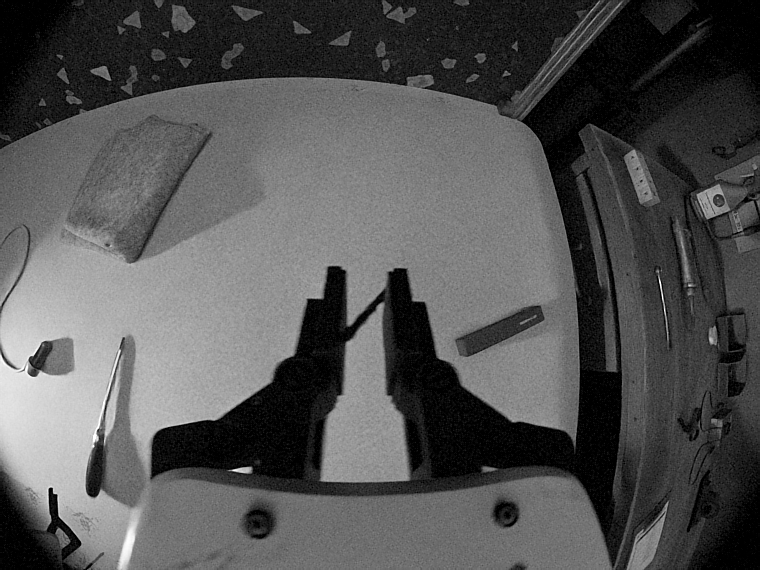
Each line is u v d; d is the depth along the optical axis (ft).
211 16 0.780
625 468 1.042
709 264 1.543
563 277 1.384
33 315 0.749
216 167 1.114
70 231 0.799
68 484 0.626
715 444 1.094
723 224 1.592
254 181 1.139
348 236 1.176
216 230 1.067
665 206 1.420
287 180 1.170
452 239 1.270
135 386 0.866
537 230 1.385
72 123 0.957
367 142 1.286
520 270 1.318
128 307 0.920
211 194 1.088
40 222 0.827
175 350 0.942
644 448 0.982
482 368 1.183
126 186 0.909
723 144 1.318
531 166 1.480
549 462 0.181
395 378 0.264
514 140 1.495
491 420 0.207
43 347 0.704
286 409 0.187
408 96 1.419
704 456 1.151
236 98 1.202
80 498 0.630
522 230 1.366
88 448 0.726
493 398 1.167
